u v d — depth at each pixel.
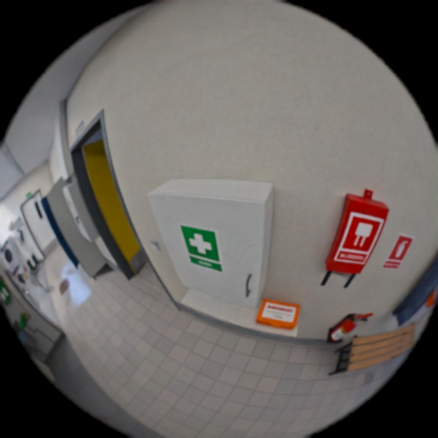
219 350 1.277
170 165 0.620
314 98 0.272
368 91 0.141
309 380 0.720
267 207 0.405
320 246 0.522
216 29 0.192
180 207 0.490
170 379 0.951
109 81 0.439
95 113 0.616
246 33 0.186
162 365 1.099
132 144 0.641
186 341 1.388
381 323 0.508
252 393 0.773
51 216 1.701
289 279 0.683
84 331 1.251
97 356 0.975
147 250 1.152
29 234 2.023
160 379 0.933
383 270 0.396
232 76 0.326
